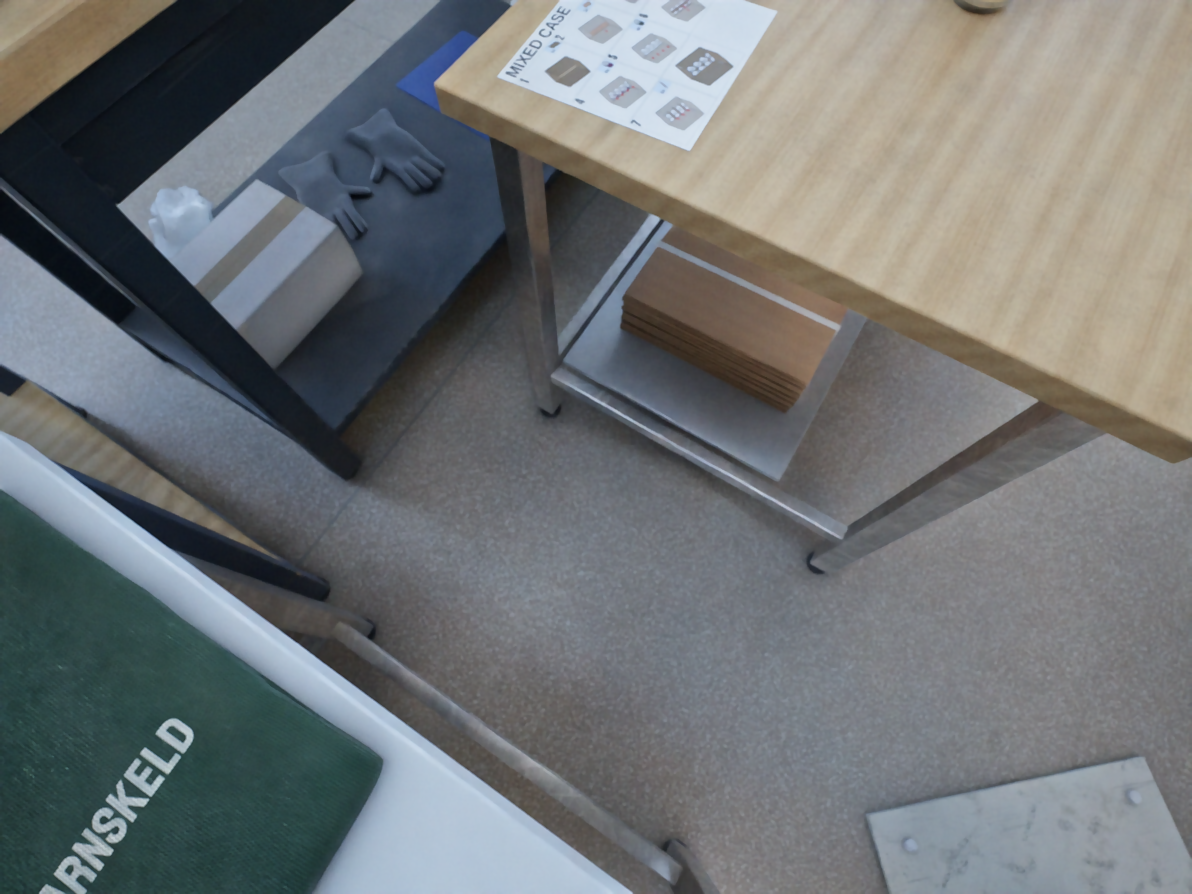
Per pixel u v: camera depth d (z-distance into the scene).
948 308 0.505
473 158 1.361
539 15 0.642
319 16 0.744
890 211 0.543
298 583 1.067
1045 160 0.564
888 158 0.566
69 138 0.587
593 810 0.884
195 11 0.590
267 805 0.342
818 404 1.108
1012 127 0.580
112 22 0.498
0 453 0.440
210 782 0.350
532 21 0.638
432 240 1.277
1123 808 1.034
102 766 0.352
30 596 0.389
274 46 0.715
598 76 0.607
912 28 0.631
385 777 0.362
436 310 1.215
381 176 1.343
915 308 0.506
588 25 0.635
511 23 0.638
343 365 1.168
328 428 1.095
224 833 0.340
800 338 1.036
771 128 0.581
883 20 0.636
